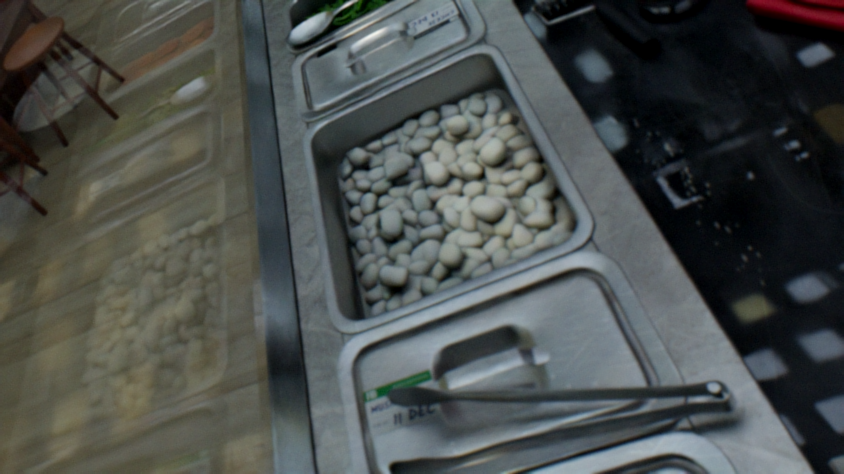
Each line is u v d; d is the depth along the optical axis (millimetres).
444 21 1066
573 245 724
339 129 1059
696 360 601
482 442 644
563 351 659
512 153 902
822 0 874
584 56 1061
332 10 1306
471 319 728
